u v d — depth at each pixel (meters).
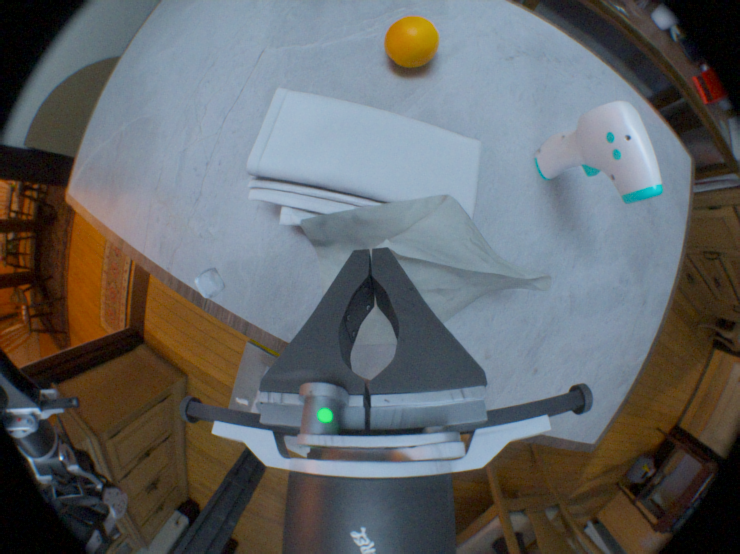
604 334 0.278
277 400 0.083
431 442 0.058
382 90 0.260
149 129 0.278
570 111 0.245
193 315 1.153
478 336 0.287
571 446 0.302
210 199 0.286
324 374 0.088
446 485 0.056
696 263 0.636
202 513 0.242
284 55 0.258
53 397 0.137
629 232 0.258
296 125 0.208
